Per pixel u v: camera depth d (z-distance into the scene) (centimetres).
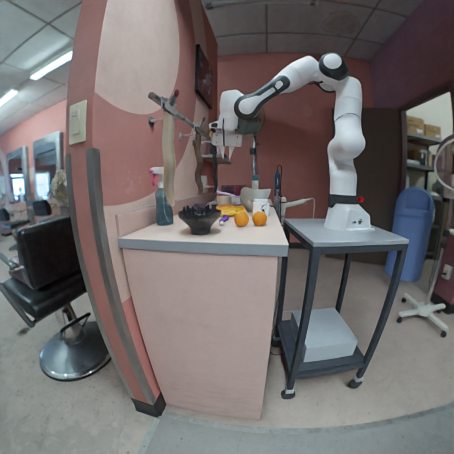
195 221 53.4
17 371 68.7
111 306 53.7
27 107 271.5
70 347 90.6
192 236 56.1
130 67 50.0
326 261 251.9
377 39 164.3
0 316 107.5
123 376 63.7
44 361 80.2
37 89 226.1
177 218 85.1
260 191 89.5
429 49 103.7
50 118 313.8
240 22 174.0
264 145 277.5
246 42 214.0
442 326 95.2
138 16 45.6
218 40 209.3
